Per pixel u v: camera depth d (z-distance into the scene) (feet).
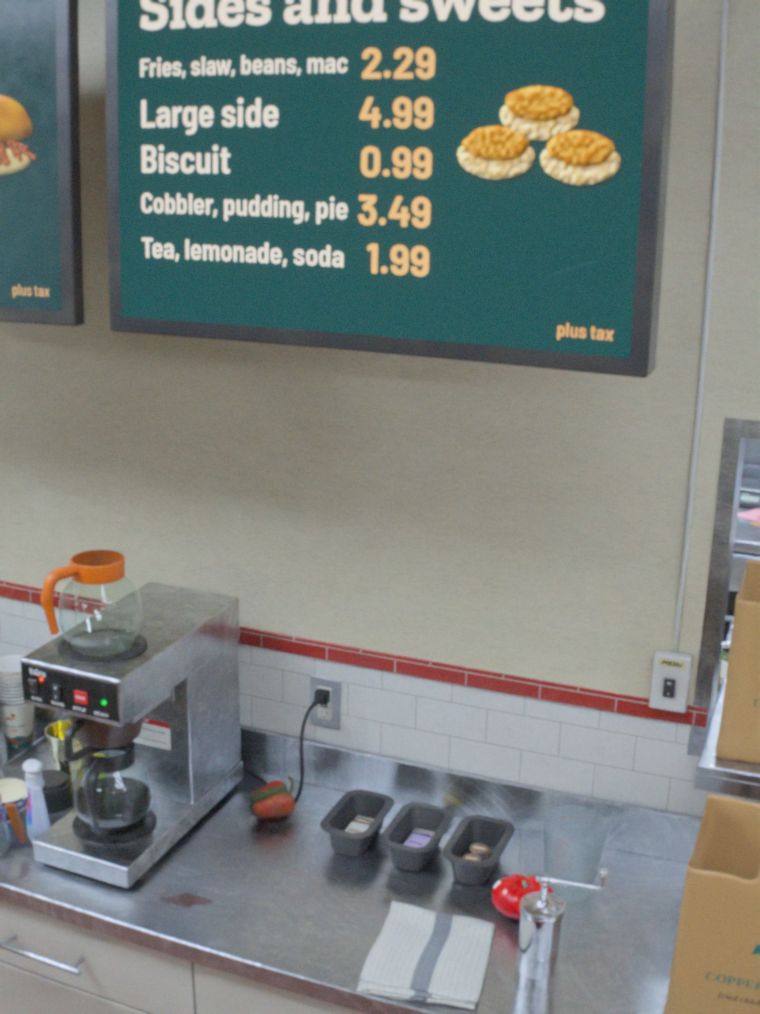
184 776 7.729
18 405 8.664
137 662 6.966
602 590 7.369
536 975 6.404
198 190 5.721
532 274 5.230
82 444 8.538
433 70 5.142
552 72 4.955
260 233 5.661
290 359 7.743
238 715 8.251
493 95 5.076
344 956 6.592
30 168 6.125
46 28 5.870
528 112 5.041
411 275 5.439
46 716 9.230
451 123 5.179
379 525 7.823
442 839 7.788
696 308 6.703
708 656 7.216
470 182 5.221
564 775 7.806
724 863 6.456
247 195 5.633
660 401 6.925
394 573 7.875
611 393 7.022
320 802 8.208
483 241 5.272
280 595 8.248
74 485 8.661
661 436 6.977
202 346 7.958
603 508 7.228
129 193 5.865
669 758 7.496
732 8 6.174
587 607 7.436
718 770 6.938
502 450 7.371
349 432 7.725
